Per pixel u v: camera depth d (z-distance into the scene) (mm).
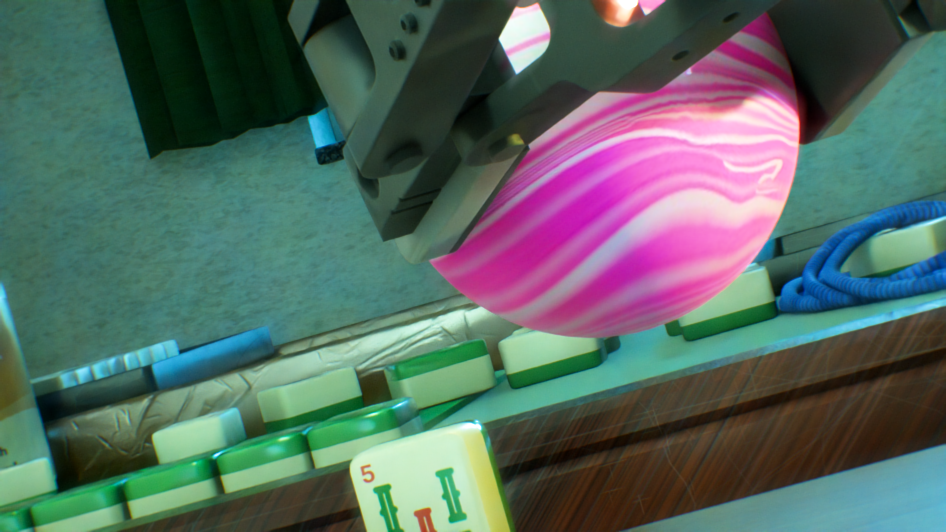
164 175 3092
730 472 751
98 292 3111
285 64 2949
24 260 3123
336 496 768
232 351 1491
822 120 435
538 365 1121
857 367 744
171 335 3100
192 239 3090
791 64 439
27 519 881
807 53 434
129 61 3015
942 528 543
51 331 3122
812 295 1051
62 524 875
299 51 2955
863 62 422
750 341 1009
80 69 3101
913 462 659
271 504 771
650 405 753
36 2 3105
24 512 881
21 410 1250
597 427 756
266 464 866
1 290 1264
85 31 3098
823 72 432
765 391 748
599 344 1127
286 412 1220
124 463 1307
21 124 3115
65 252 3115
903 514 578
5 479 1166
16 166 3119
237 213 3081
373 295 3061
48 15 3104
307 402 1223
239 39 2966
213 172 3083
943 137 2954
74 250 3113
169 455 1107
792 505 643
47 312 3121
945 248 1092
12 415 1245
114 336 3110
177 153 3088
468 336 1284
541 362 1121
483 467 636
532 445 759
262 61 2973
